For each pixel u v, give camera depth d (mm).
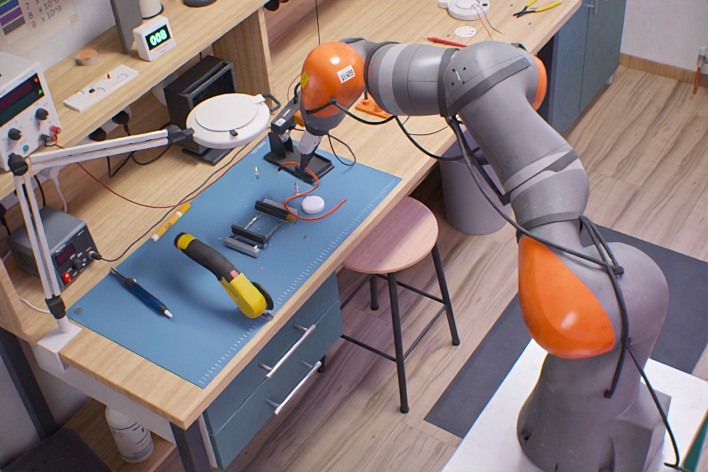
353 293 2919
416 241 2574
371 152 2442
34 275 2190
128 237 2278
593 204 3406
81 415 2660
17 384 2411
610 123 3736
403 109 1831
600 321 1527
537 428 1784
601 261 1535
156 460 2533
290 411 2851
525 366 1981
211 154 2461
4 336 2290
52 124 1964
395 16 2916
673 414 1868
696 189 3421
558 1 2888
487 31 2814
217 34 2251
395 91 1808
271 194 2348
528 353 2005
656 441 1754
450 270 3224
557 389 1700
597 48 3579
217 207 2329
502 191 3212
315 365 2223
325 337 2304
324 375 2940
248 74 2545
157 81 2135
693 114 3736
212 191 2374
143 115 2510
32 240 1894
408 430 2769
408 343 3006
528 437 1843
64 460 2172
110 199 2386
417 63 1788
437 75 1789
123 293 2140
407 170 2378
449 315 2888
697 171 3491
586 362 1679
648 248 3219
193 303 2100
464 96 1639
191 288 2134
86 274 2197
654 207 3370
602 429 1708
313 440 2769
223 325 2046
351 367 2954
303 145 2126
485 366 2910
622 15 3694
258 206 2274
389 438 2754
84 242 2177
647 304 1545
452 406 2812
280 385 2198
